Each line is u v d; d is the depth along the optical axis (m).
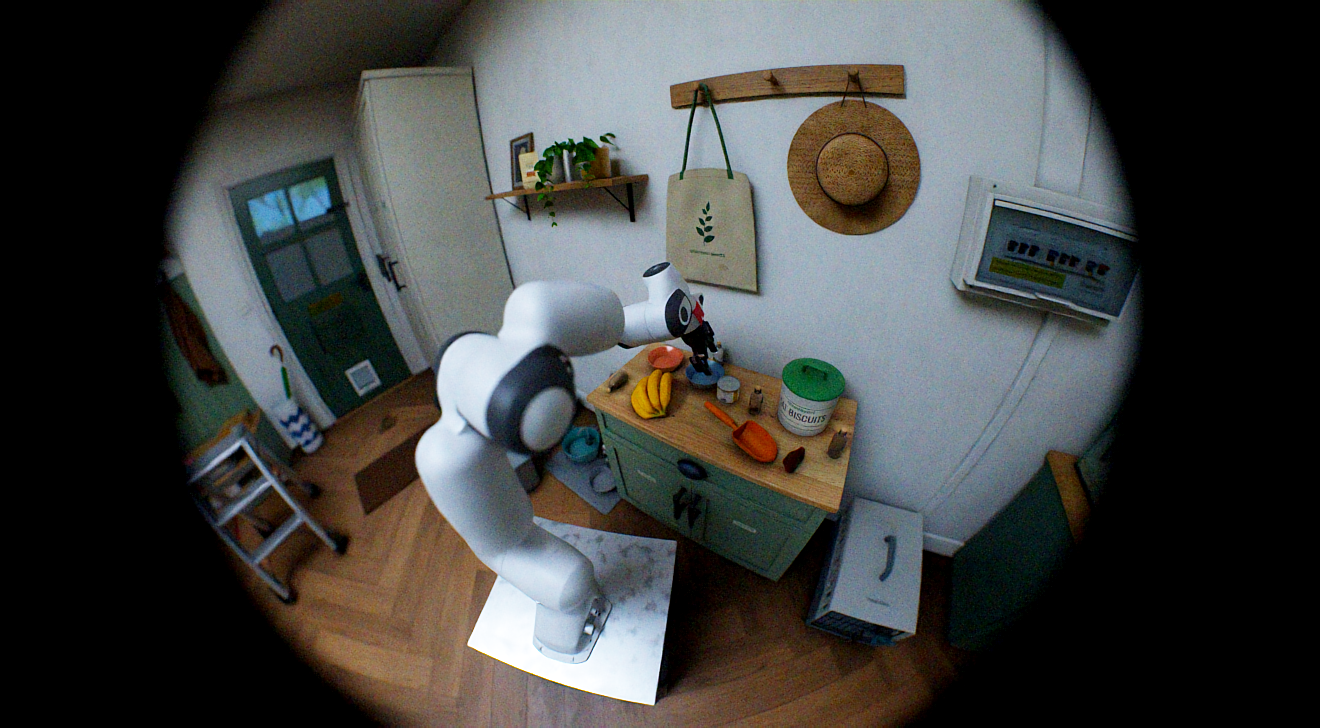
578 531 0.716
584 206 1.236
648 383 0.916
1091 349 0.332
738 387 0.899
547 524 0.733
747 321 1.003
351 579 0.796
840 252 0.732
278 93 0.990
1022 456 0.516
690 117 0.769
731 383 0.918
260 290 1.222
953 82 0.392
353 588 0.761
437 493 0.250
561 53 0.960
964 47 0.338
